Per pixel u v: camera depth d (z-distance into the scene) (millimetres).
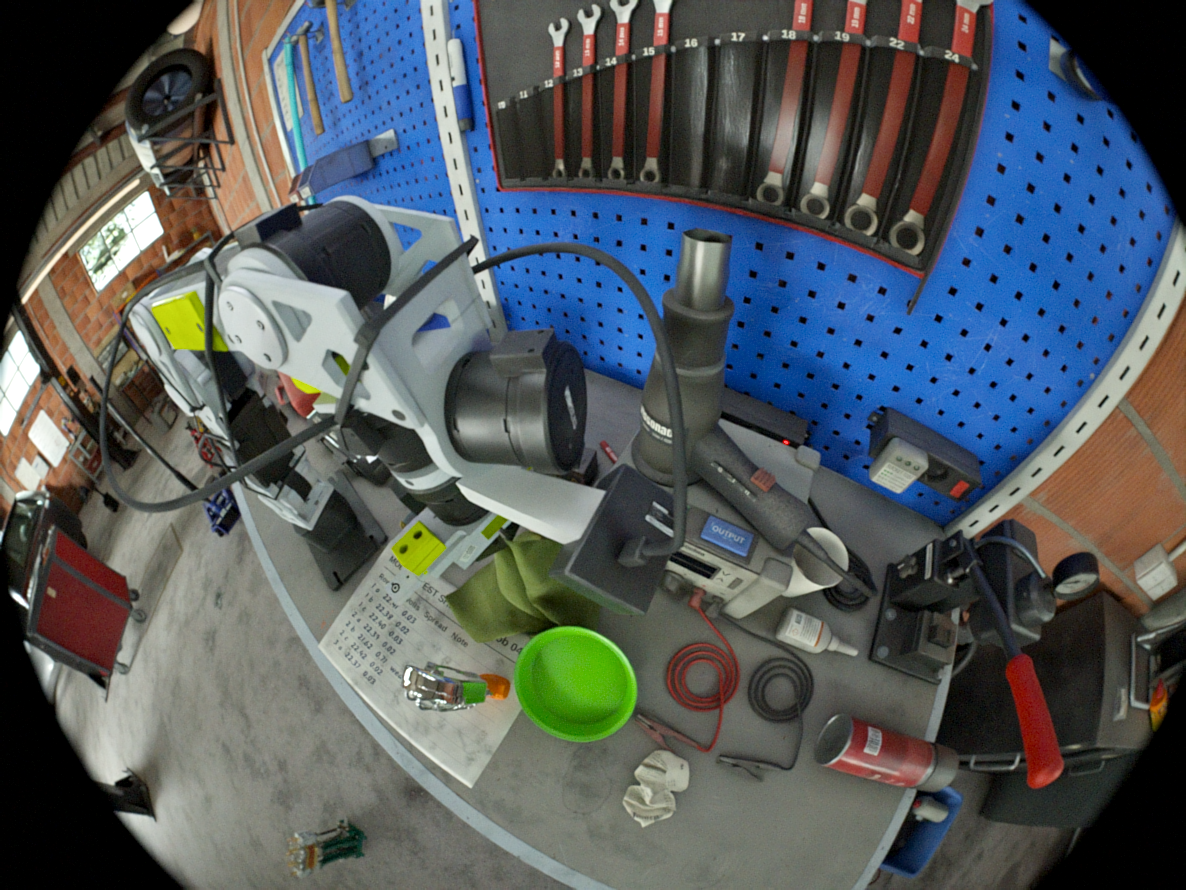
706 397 260
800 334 389
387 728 288
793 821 211
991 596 189
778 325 398
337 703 899
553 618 359
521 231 548
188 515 1378
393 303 92
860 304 315
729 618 383
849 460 473
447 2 181
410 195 538
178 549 1199
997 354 232
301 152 484
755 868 177
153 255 1679
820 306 348
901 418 360
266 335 84
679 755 284
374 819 613
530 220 471
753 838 206
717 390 262
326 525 407
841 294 322
